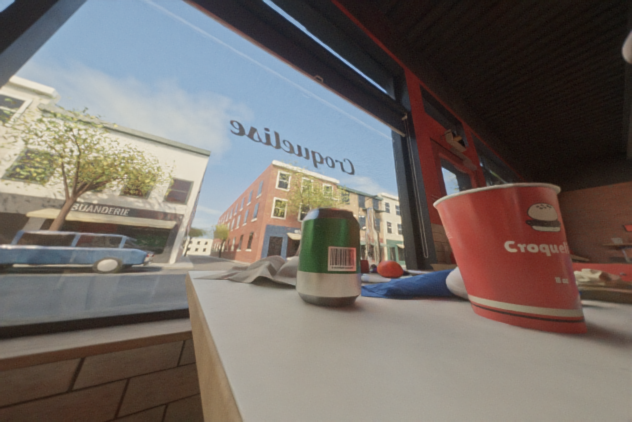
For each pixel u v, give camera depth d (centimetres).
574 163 445.1
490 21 192.3
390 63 170.3
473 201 16.1
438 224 127.3
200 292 20.4
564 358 8.8
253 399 5.7
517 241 13.9
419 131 153.4
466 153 213.0
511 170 359.1
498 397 6.1
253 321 12.2
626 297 22.0
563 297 12.5
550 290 12.7
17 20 48.0
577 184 433.6
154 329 41.2
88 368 34.1
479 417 5.3
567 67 234.4
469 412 5.4
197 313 14.9
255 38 89.8
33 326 37.1
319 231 18.5
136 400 36.0
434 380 6.8
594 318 15.7
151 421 36.4
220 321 12.0
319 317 13.5
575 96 273.7
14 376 30.0
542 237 13.5
